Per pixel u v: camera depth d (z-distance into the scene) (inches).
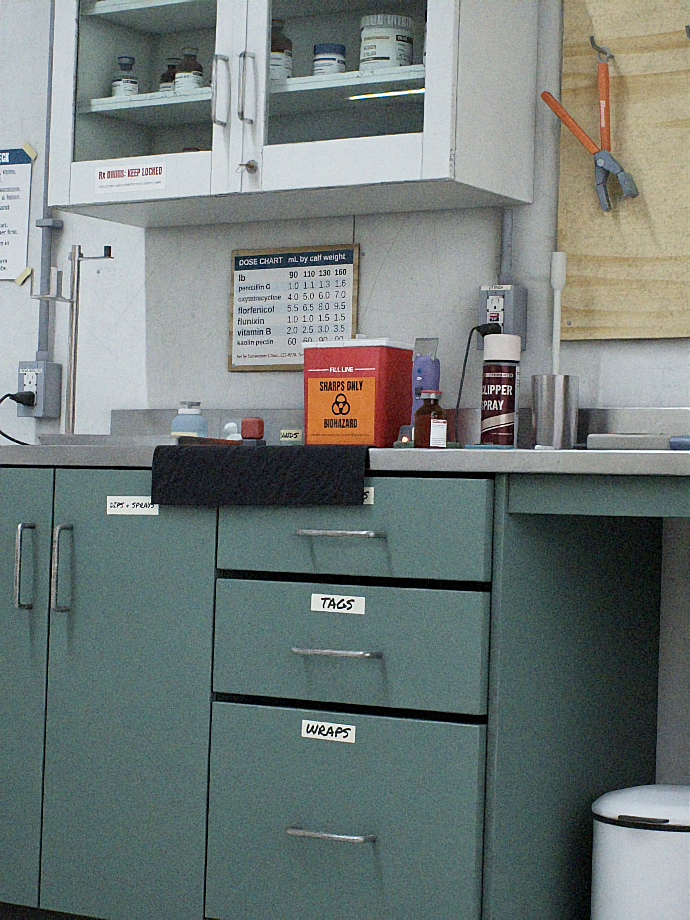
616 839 127.64
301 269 163.24
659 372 146.84
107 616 142.22
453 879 126.86
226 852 136.04
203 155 154.43
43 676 145.06
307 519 133.73
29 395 174.42
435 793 127.79
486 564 126.91
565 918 134.15
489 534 127.18
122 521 141.87
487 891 126.50
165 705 139.23
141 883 139.68
